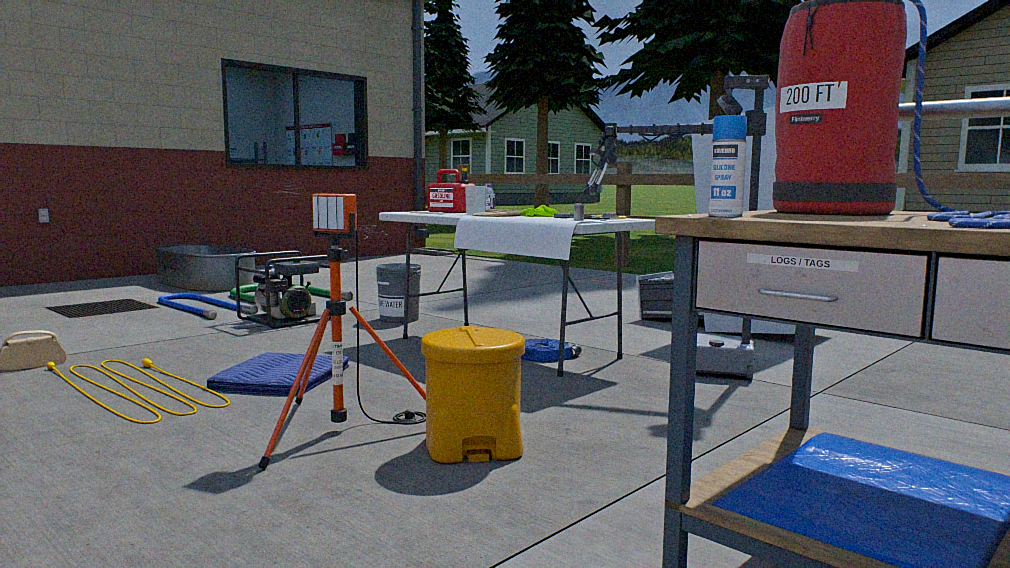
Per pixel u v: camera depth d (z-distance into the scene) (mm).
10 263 6298
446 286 6483
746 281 1390
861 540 1380
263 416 2888
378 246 9115
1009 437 2712
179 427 2753
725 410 3009
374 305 5470
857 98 1537
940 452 2555
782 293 1320
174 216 7264
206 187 7468
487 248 3625
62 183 6523
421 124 9323
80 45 6514
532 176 8813
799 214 1606
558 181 8545
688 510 1522
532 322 4857
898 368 3717
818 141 1569
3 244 6247
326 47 8302
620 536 1932
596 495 2183
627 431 2746
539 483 2267
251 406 3014
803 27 1578
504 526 1983
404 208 9351
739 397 3193
